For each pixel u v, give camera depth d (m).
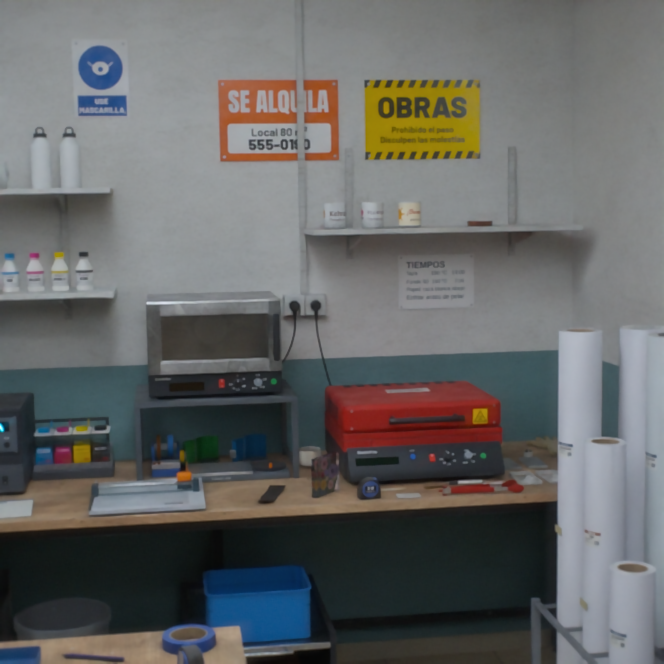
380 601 4.562
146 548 4.399
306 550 4.494
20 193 3.897
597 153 4.232
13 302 4.228
